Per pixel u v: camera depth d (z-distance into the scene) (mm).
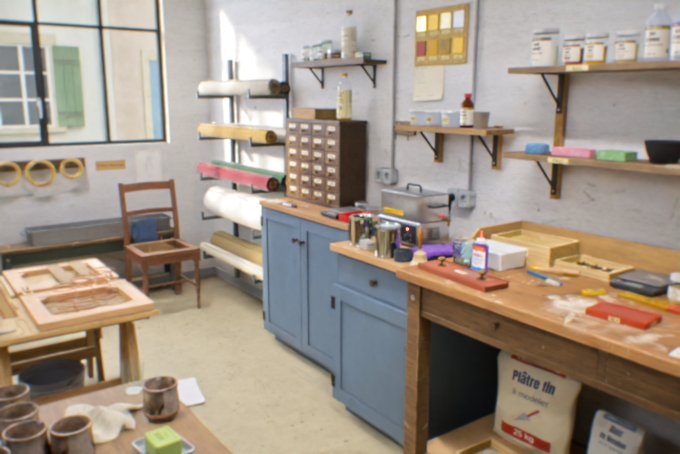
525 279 2134
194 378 3389
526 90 2579
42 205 4496
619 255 2293
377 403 2746
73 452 1278
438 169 3049
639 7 2160
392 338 2605
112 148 4717
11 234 4409
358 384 2848
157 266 5079
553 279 2090
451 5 2841
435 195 2754
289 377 3430
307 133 3574
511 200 2709
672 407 1531
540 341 1832
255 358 3678
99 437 1408
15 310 2650
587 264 2298
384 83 3301
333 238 3170
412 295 2256
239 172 4231
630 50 2058
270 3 4144
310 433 2859
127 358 2733
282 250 3626
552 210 2545
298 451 2714
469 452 2351
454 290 2038
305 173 3641
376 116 3387
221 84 4333
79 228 4453
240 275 5009
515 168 2671
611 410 2433
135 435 1428
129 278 4573
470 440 2470
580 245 2420
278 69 4160
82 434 1286
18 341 2353
